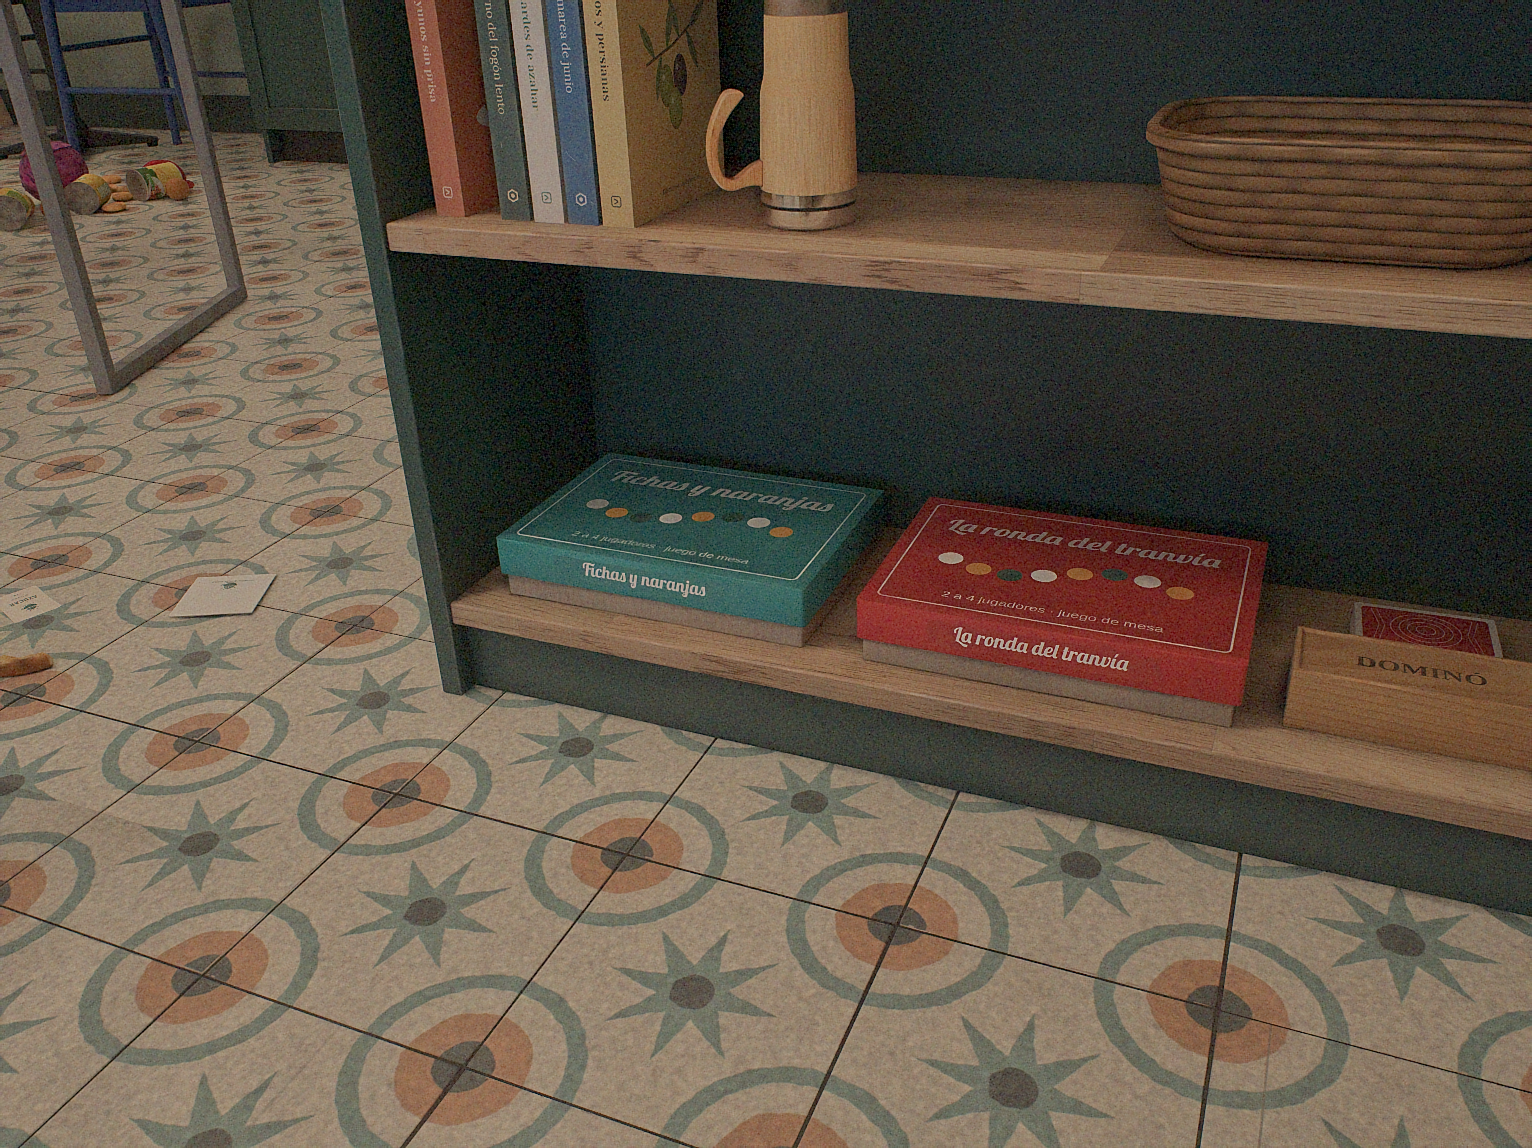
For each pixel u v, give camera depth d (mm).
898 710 928
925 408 1093
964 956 811
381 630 1205
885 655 949
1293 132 833
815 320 1096
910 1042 752
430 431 1001
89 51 4097
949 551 994
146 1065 757
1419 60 844
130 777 1012
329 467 1563
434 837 934
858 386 1108
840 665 952
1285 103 831
